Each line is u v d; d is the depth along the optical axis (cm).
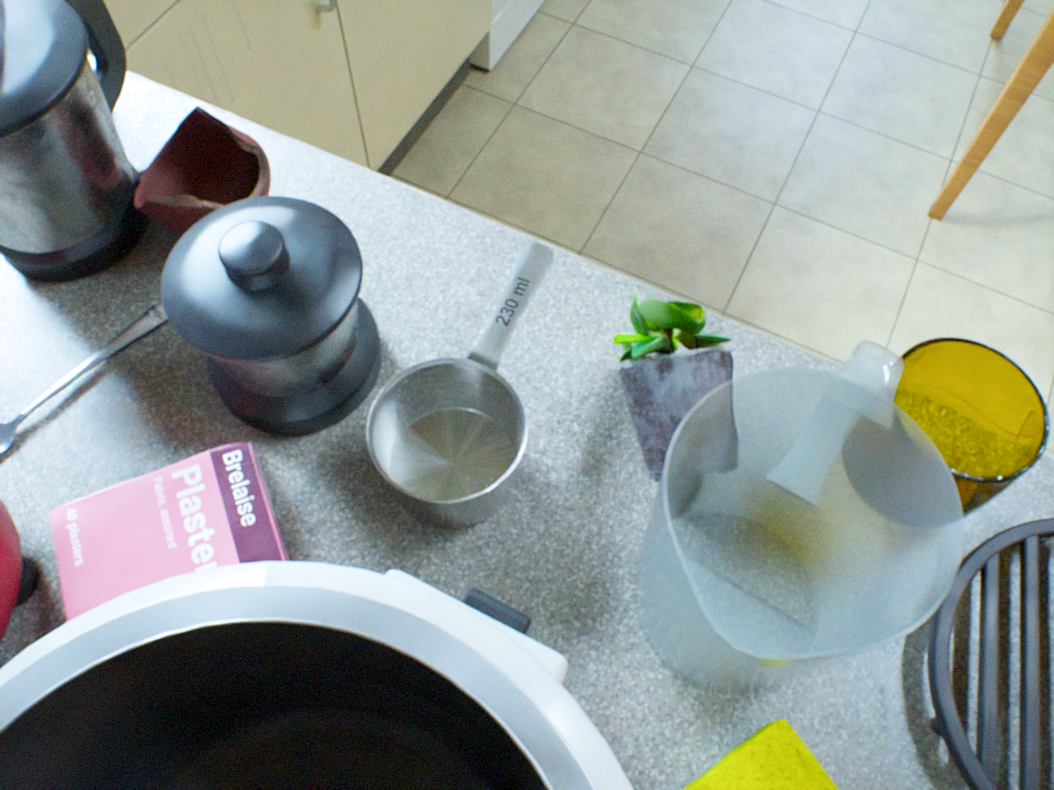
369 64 138.3
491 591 43.7
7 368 49.4
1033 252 169.4
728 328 51.5
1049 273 167.0
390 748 34.8
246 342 39.9
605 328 51.3
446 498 45.8
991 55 197.0
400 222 54.9
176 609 25.8
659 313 43.0
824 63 194.3
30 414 47.4
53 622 42.5
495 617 37.1
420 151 179.1
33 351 49.9
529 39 196.1
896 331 159.8
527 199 173.3
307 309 40.6
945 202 168.2
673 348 44.7
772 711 41.1
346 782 34.2
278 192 55.9
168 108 59.4
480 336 45.0
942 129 185.1
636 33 197.8
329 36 124.7
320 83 127.8
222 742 34.4
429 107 178.8
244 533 42.1
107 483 46.1
